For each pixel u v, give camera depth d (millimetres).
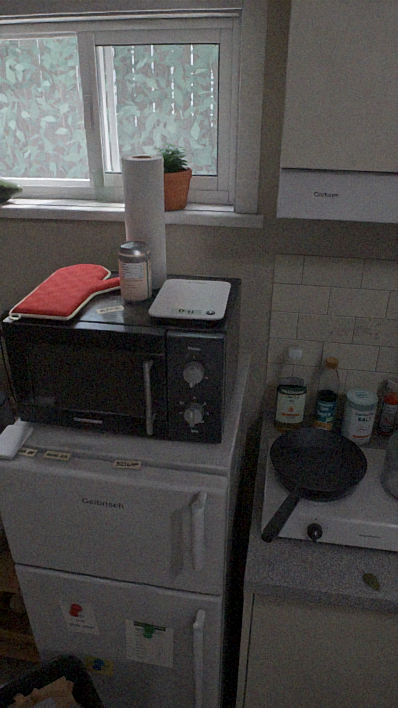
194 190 1377
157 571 1115
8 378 1549
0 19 1189
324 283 1350
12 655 1667
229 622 1567
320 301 1376
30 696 1238
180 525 1034
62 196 1449
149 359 1002
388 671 1166
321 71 853
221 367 982
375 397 1384
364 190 949
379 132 881
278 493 1152
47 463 1045
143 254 1042
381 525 1072
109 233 1398
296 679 1241
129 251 1035
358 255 1307
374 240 1282
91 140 1368
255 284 1393
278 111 1182
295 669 1222
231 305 1087
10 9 1164
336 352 1438
